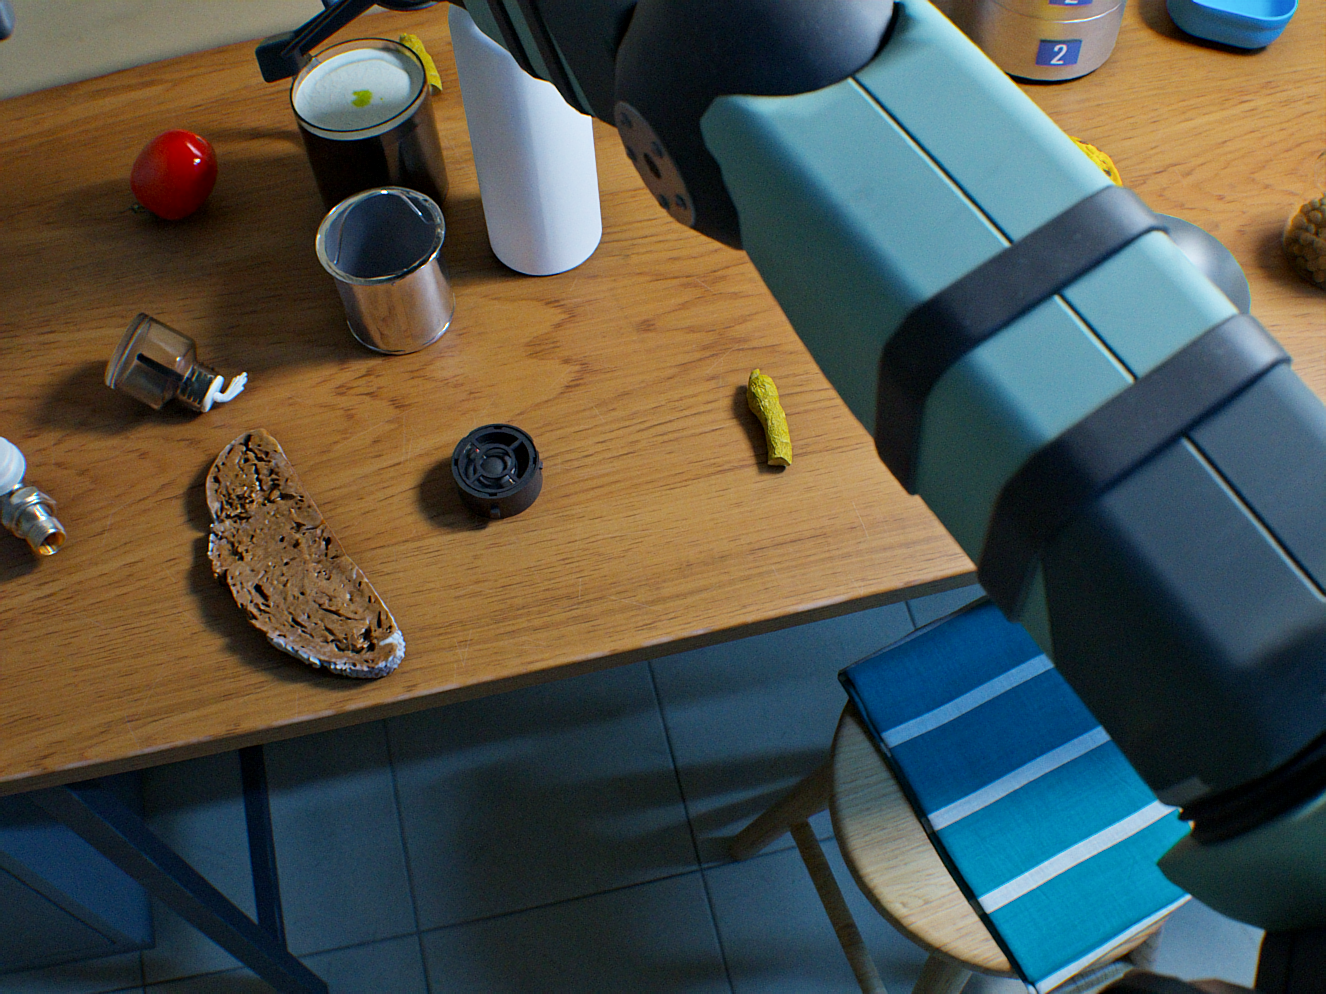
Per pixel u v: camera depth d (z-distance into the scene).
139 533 0.808
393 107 0.850
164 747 0.739
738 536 0.796
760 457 0.822
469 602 0.779
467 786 1.505
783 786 1.495
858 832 1.006
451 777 1.510
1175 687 0.280
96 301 0.901
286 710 0.748
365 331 0.854
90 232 0.933
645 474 0.819
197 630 0.774
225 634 0.772
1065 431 0.294
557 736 1.532
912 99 0.334
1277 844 0.266
